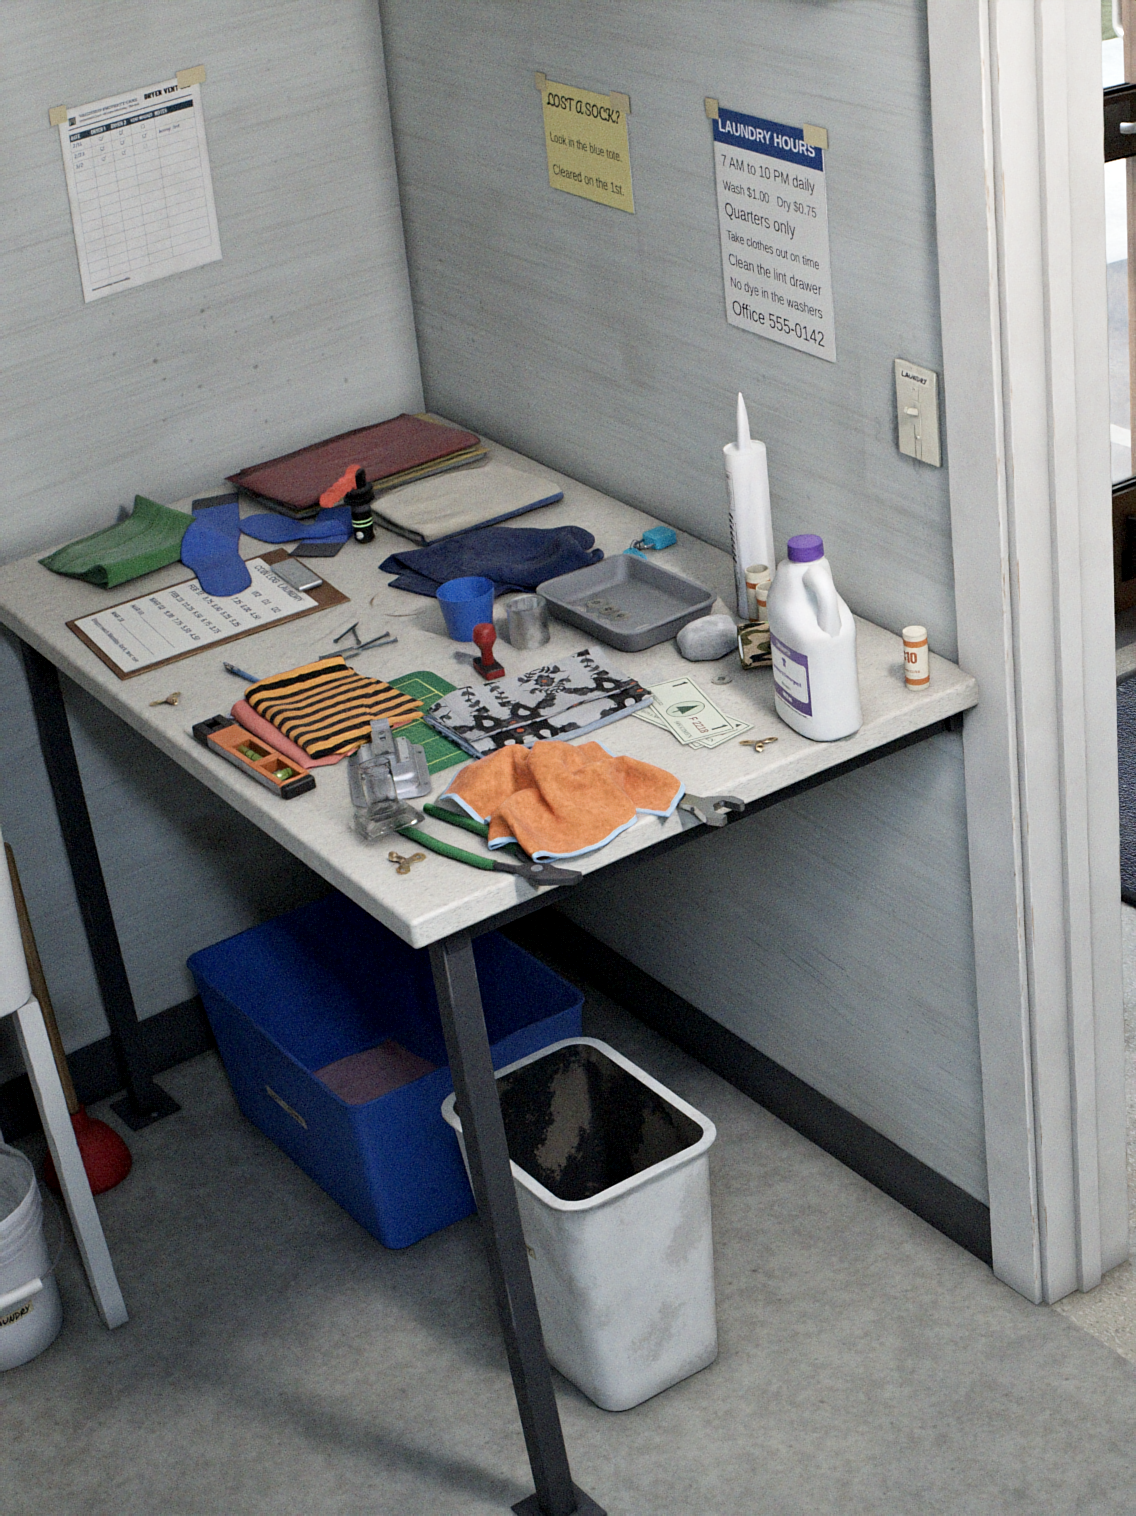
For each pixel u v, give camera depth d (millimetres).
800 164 3012
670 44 3108
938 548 3115
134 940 3960
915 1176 3729
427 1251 3715
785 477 3292
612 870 2928
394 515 3530
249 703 3097
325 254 3712
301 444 3819
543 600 3234
